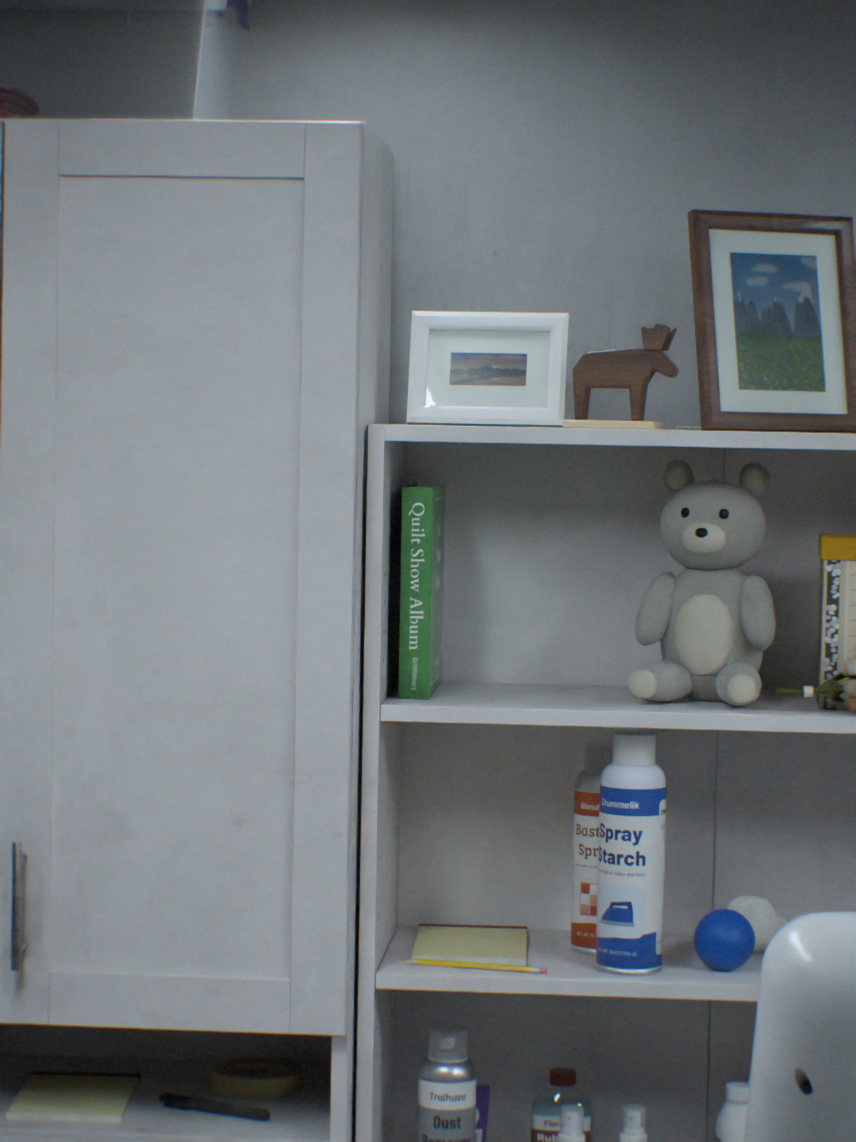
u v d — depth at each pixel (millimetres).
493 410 3171
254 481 3016
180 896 3047
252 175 2990
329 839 3023
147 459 3024
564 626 3375
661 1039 3394
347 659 3011
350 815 3042
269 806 3035
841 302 3171
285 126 2985
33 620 3035
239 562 3022
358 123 2979
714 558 3150
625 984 3088
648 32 3345
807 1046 1419
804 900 3372
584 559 3369
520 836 3393
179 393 3017
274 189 2997
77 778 3049
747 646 3160
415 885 3406
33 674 3038
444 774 3396
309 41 3376
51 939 3061
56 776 3050
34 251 3012
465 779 3395
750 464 3178
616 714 3072
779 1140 1444
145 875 3049
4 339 3020
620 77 3351
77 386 3025
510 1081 3411
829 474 3341
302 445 3002
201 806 3040
